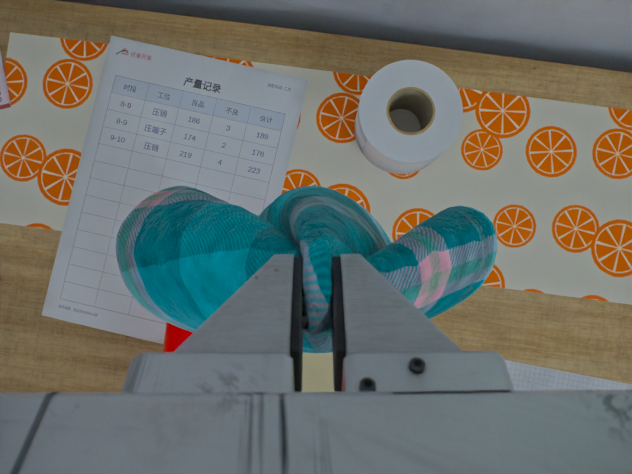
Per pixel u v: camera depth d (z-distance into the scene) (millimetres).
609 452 62
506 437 63
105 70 555
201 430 64
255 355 89
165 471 60
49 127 555
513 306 548
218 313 103
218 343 96
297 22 612
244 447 62
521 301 548
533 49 602
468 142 553
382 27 597
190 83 554
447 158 552
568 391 69
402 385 85
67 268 548
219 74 555
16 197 552
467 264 169
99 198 551
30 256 551
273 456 61
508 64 556
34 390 547
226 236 158
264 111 553
